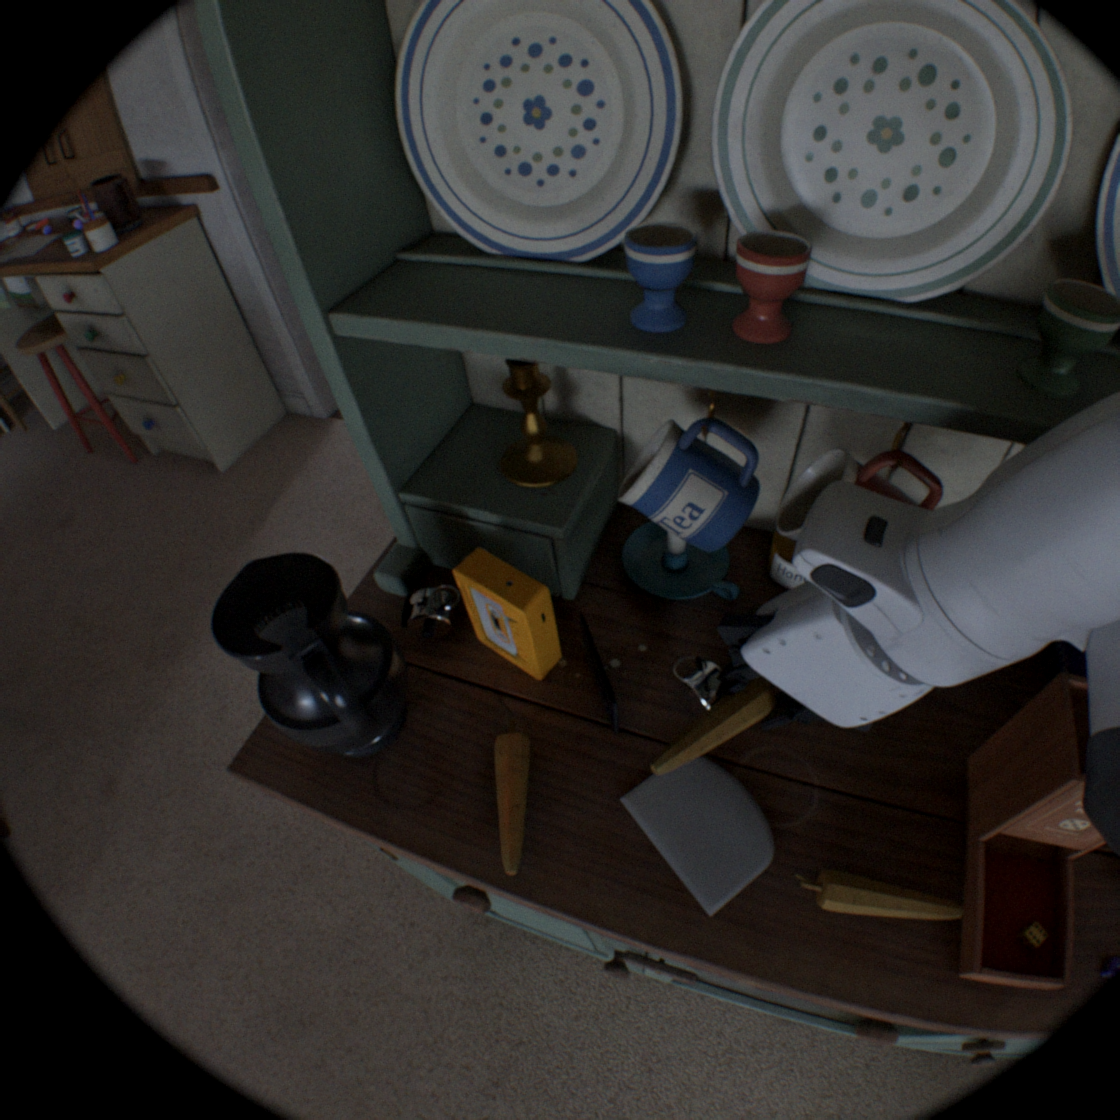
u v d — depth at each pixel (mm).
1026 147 344
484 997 1075
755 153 406
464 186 489
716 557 686
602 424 684
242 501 2090
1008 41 309
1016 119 338
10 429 2550
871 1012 391
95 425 2501
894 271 422
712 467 463
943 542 275
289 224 409
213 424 2114
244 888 1213
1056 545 221
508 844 472
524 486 618
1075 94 325
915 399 359
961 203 389
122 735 1467
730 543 713
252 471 2204
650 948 435
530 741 554
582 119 438
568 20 396
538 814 508
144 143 1680
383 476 597
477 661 615
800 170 413
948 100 354
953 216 394
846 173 404
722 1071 972
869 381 370
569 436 675
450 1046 1013
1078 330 319
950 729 541
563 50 411
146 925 1140
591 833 495
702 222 485
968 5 304
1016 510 236
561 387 664
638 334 419
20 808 1301
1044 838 412
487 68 434
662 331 420
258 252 1894
